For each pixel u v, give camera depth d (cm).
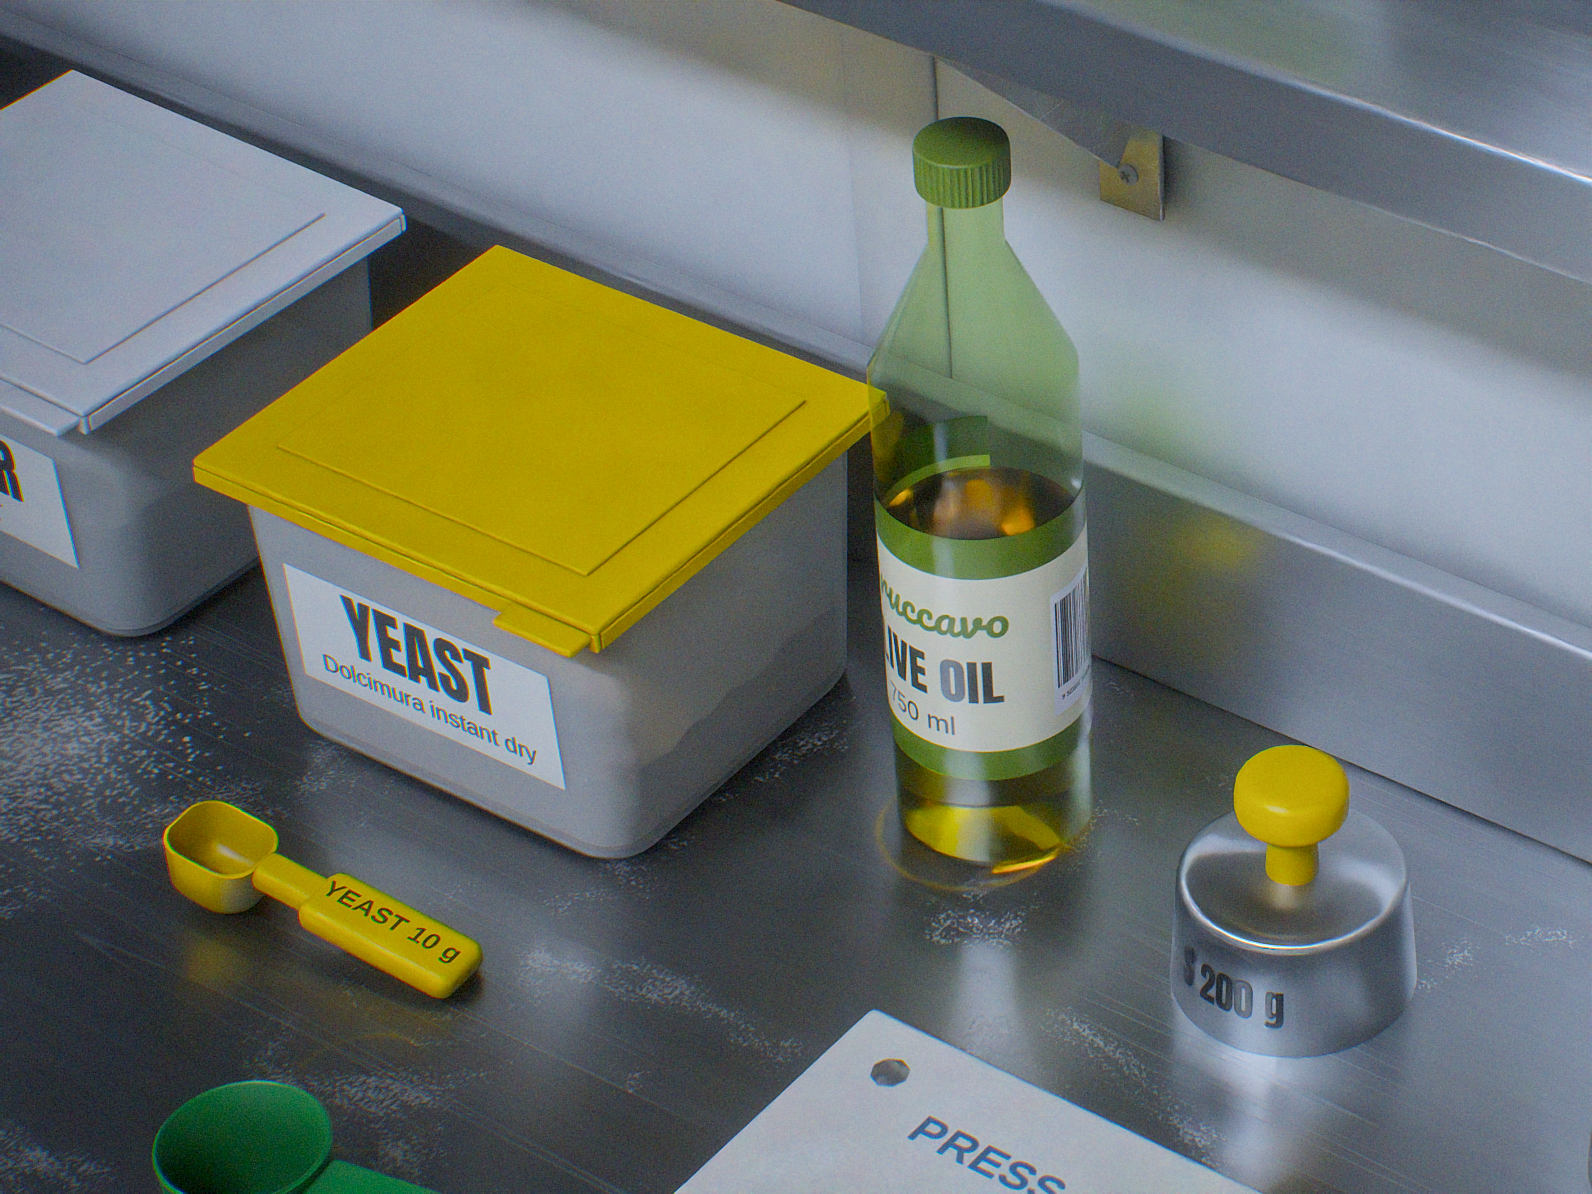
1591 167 106.2
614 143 171.5
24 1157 146.2
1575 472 150.8
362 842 158.7
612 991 152.2
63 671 167.0
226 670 166.8
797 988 152.1
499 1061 149.5
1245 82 110.7
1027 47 114.5
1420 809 159.1
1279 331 155.7
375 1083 148.7
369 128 179.8
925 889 156.1
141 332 163.7
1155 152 153.5
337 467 156.3
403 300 180.4
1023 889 156.0
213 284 166.1
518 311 164.0
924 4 115.9
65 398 160.3
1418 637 155.9
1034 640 151.8
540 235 173.8
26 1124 147.5
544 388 160.0
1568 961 152.5
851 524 170.8
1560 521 152.3
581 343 162.3
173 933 155.0
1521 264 147.7
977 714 153.0
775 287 170.1
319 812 160.1
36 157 173.4
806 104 164.1
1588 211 106.3
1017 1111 145.4
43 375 161.5
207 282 166.0
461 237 176.2
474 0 172.2
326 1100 148.1
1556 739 154.4
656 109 169.1
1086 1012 150.9
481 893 156.4
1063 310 161.5
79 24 187.8
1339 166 110.2
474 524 153.4
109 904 156.3
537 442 157.3
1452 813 158.9
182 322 164.1
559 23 169.9
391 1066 149.4
